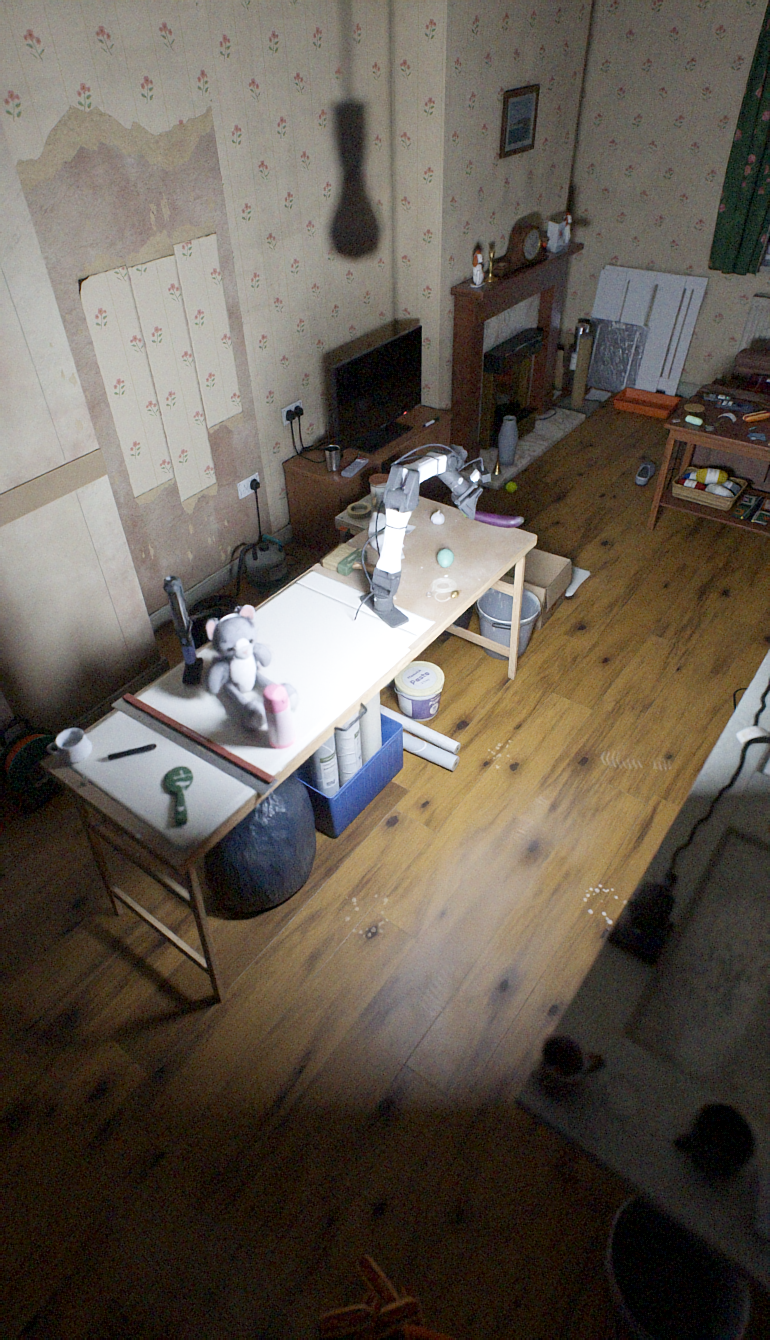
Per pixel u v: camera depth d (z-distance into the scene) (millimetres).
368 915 2475
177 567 3624
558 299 4782
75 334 2756
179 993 2301
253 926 2461
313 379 3872
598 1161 1252
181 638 2177
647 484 4541
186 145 2818
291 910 2500
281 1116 2034
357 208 745
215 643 2050
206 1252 1819
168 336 3077
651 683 3244
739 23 4228
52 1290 1780
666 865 1653
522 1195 1879
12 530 2534
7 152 2087
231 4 2753
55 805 2873
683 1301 1718
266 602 2551
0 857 2703
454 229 3834
